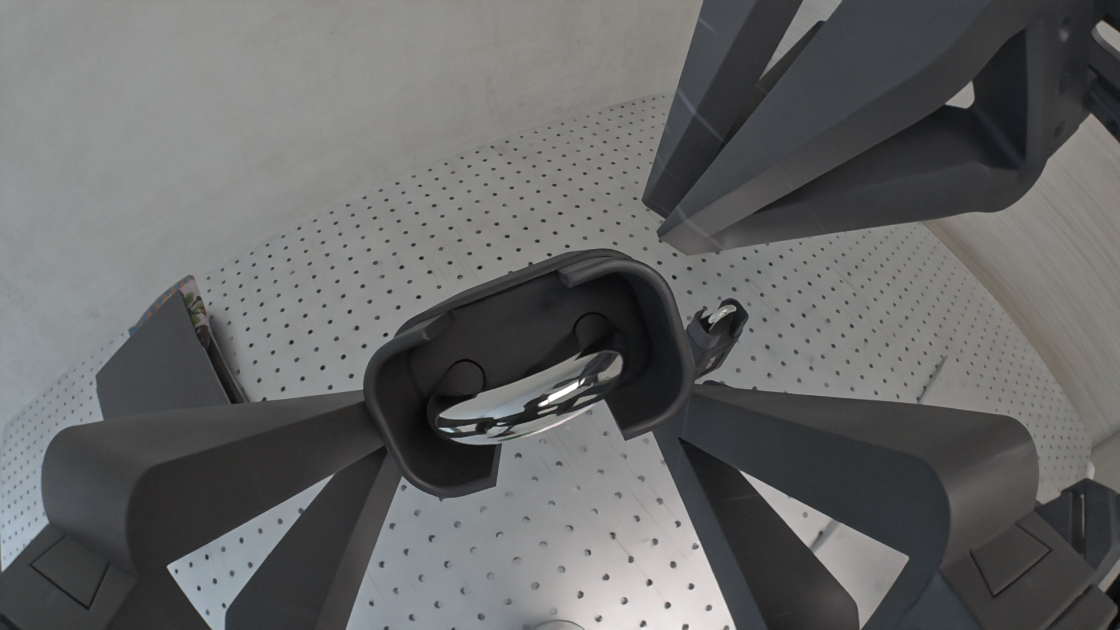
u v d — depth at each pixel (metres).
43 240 0.319
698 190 0.073
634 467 0.375
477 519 0.342
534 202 0.567
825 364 0.442
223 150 0.490
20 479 0.247
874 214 0.064
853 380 0.430
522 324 0.089
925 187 0.056
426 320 0.082
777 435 0.051
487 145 0.641
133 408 0.309
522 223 0.543
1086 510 0.151
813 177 0.058
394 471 0.081
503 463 0.373
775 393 0.068
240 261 0.495
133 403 0.312
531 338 0.090
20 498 0.232
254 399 0.387
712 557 0.067
